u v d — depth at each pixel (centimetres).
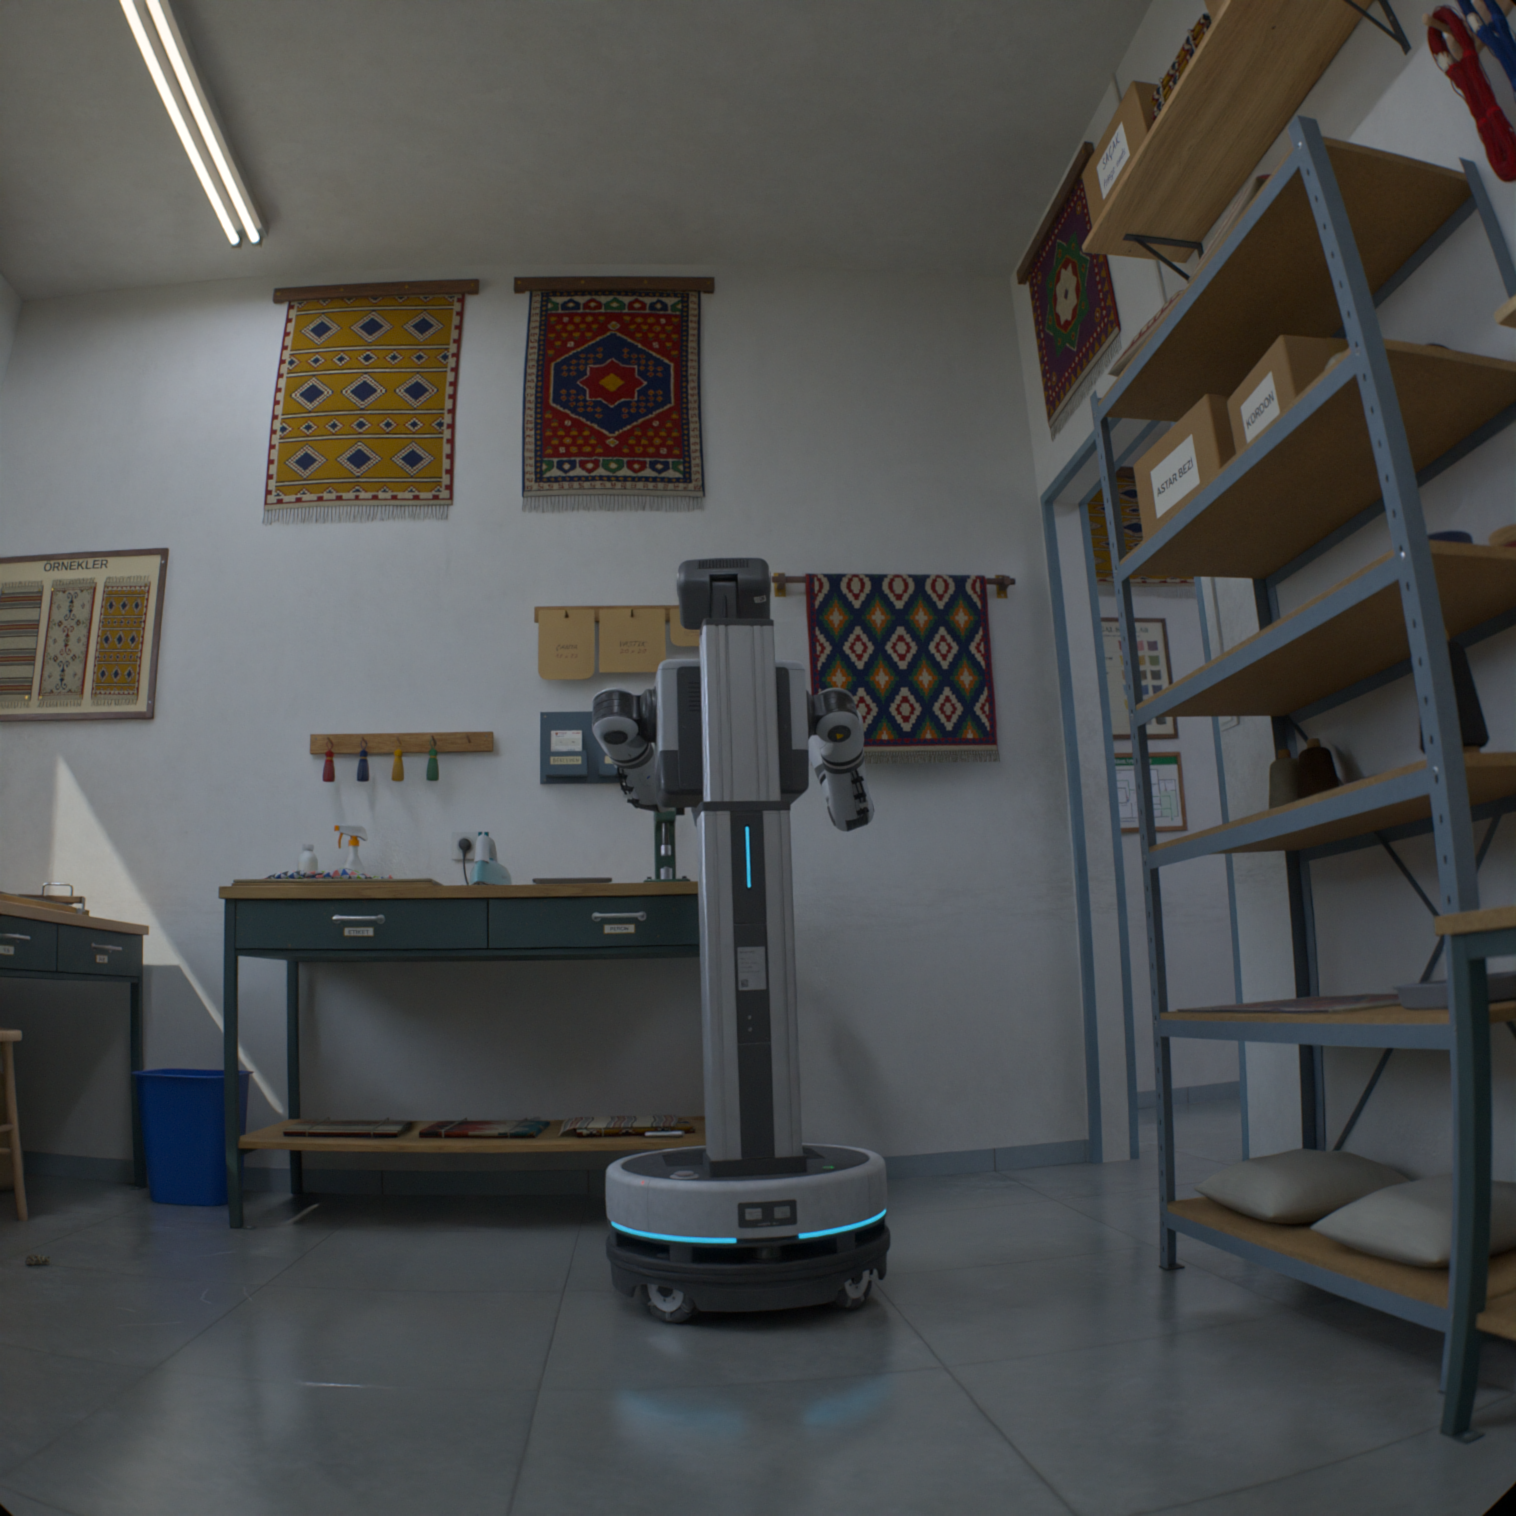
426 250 369.3
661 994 338.8
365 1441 131.2
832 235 373.3
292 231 350.4
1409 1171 182.6
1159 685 495.4
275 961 329.8
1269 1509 97.9
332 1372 158.4
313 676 347.6
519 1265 235.3
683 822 349.5
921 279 395.2
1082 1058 346.2
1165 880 479.1
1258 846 213.5
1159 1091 212.2
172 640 345.5
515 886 281.9
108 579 346.0
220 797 337.6
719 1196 189.1
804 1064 338.6
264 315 370.2
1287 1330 157.5
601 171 335.6
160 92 266.2
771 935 207.2
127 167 304.6
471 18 267.2
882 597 361.5
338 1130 280.3
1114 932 349.9
